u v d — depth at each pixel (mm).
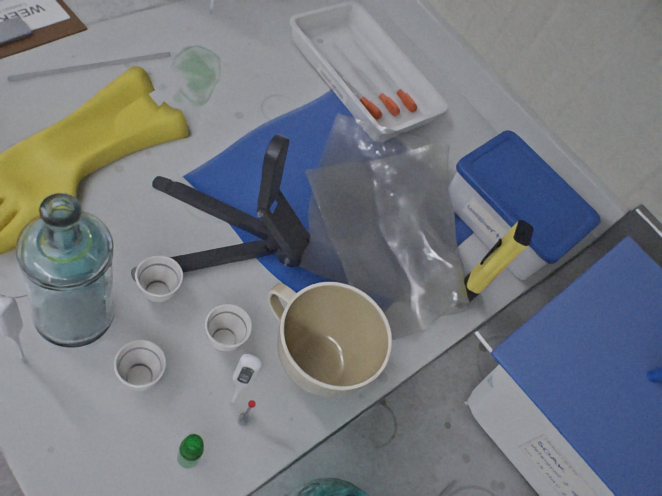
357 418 667
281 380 666
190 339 664
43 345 623
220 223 744
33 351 617
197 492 591
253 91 861
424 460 662
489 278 705
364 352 673
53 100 771
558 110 869
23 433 579
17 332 551
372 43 958
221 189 766
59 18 833
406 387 699
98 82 802
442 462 666
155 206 733
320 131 854
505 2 863
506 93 902
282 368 673
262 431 635
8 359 608
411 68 917
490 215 788
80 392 609
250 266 725
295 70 902
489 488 665
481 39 919
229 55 884
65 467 574
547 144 883
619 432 579
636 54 756
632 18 742
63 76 793
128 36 854
